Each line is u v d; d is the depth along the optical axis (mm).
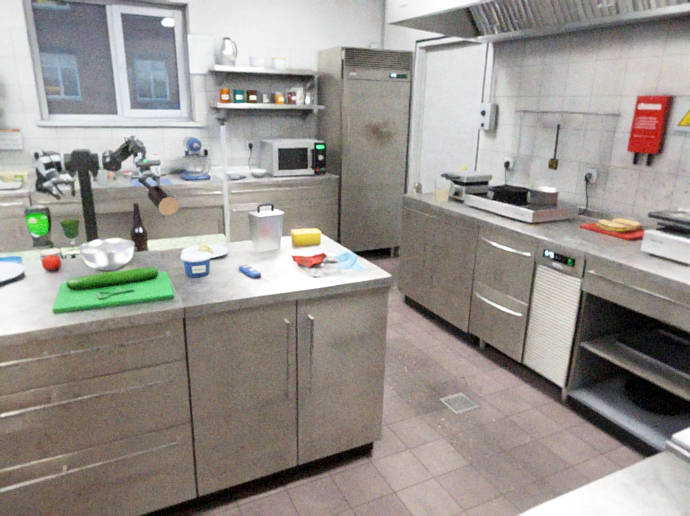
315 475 2147
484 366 3072
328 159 4850
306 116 4835
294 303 1844
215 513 1942
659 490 903
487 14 3453
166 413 1736
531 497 2057
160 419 1733
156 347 1657
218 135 4612
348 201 4726
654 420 2386
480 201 3235
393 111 4681
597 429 2500
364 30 4964
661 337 2602
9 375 1483
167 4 4308
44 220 2632
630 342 2538
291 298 1816
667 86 2654
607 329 2602
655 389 2639
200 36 4304
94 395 1570
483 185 3589
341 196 4685
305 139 4819
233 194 4240
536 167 3491
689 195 2615
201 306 1672
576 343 2533
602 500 876
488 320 3076
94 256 1897
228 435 1871
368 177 4752
